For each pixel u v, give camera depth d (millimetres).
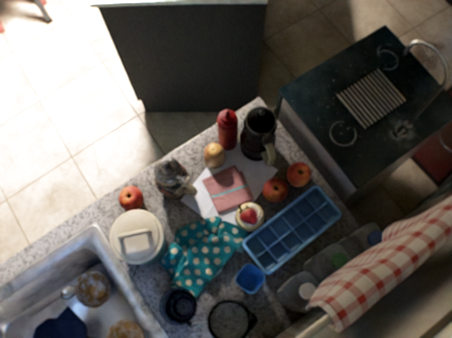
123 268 1157
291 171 1171
